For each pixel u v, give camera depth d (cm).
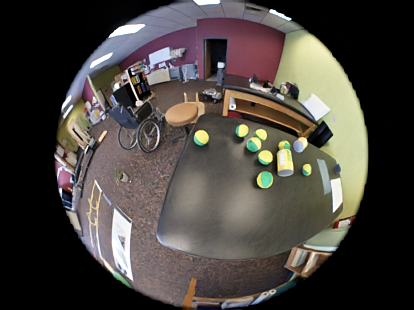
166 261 45.1
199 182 32.1
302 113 78.6
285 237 17.7
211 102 202.1
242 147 40.3
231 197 29.3
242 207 27.3
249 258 15.7
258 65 201.7
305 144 34.8
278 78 196.7
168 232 21.6
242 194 29.8
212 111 179.9
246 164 36.0
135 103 214.0
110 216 58.5
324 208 17.6
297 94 116.8
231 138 42.9
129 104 204.6
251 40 111.4
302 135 114.2
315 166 34.2
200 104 124.2
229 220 25.0
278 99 83.2
